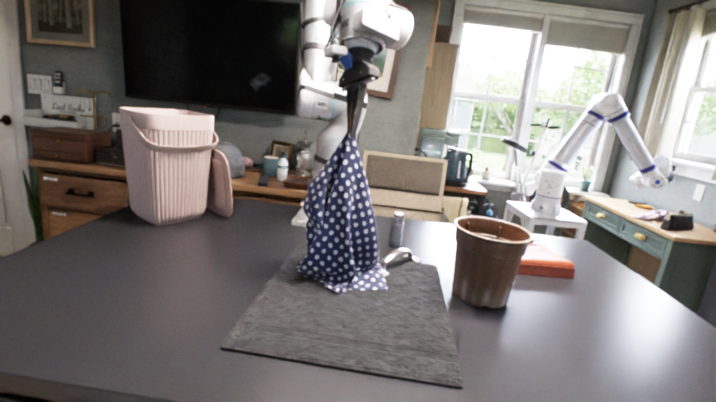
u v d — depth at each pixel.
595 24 3.408
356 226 0.821
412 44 2.096
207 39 1.967
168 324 0.621
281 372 0.544
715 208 2.518
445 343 0.650
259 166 2.200
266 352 0.577
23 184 2.403
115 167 1.845
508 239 0.862
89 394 0.476
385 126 2.208
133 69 2.036
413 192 2.150
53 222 1.925
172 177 1.015
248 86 2.027
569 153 2.591
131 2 1.934
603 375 0.613
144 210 1.030
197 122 1.023
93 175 1.857
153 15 1.947
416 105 2.171
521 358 0.637
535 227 3.864
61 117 2.180
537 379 0.588
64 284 0.699
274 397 0.497
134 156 0.999
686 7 2.818
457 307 0.784
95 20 2.156
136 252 0.865
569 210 3.804
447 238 1.207
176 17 1.944
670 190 2.941
